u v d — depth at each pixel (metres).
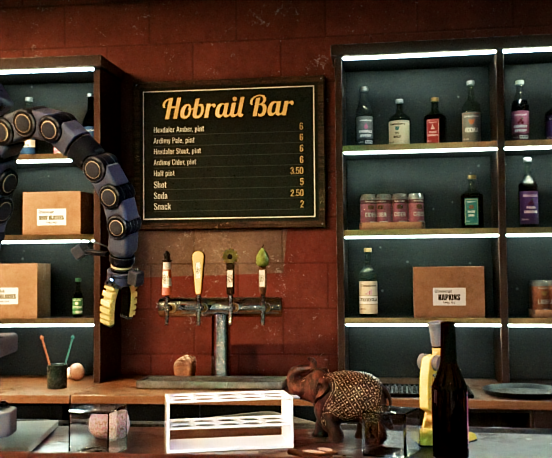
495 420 3.738
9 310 3.790
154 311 3.974
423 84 3.832
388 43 3.562
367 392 1.619
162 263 3.977
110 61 4.050
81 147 1.545
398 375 3.798
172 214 3.957
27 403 3.455
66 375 3.560
